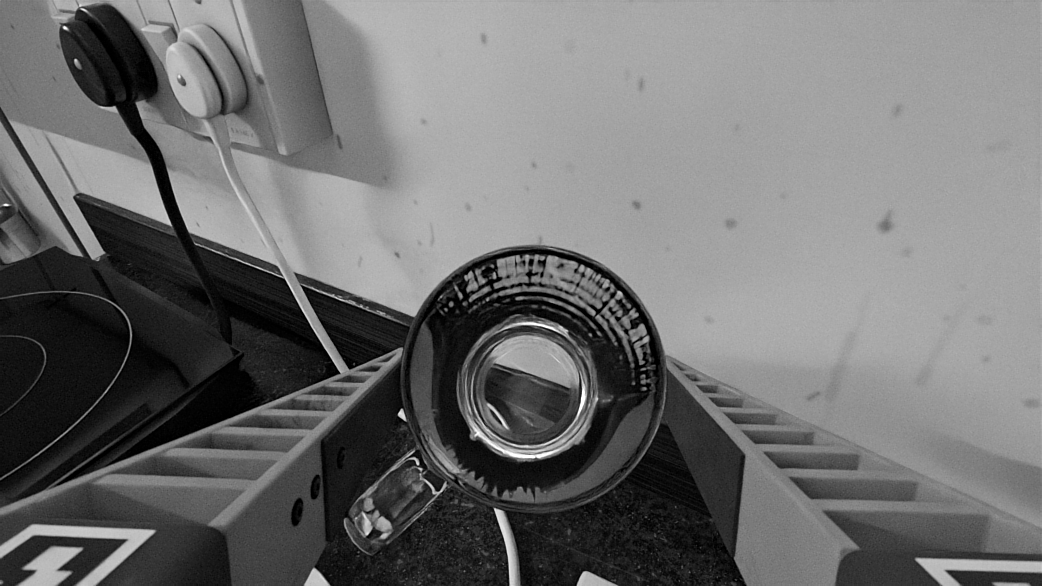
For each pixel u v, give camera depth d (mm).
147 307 424
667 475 338
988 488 250
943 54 175
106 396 352
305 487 106
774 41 196
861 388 254
